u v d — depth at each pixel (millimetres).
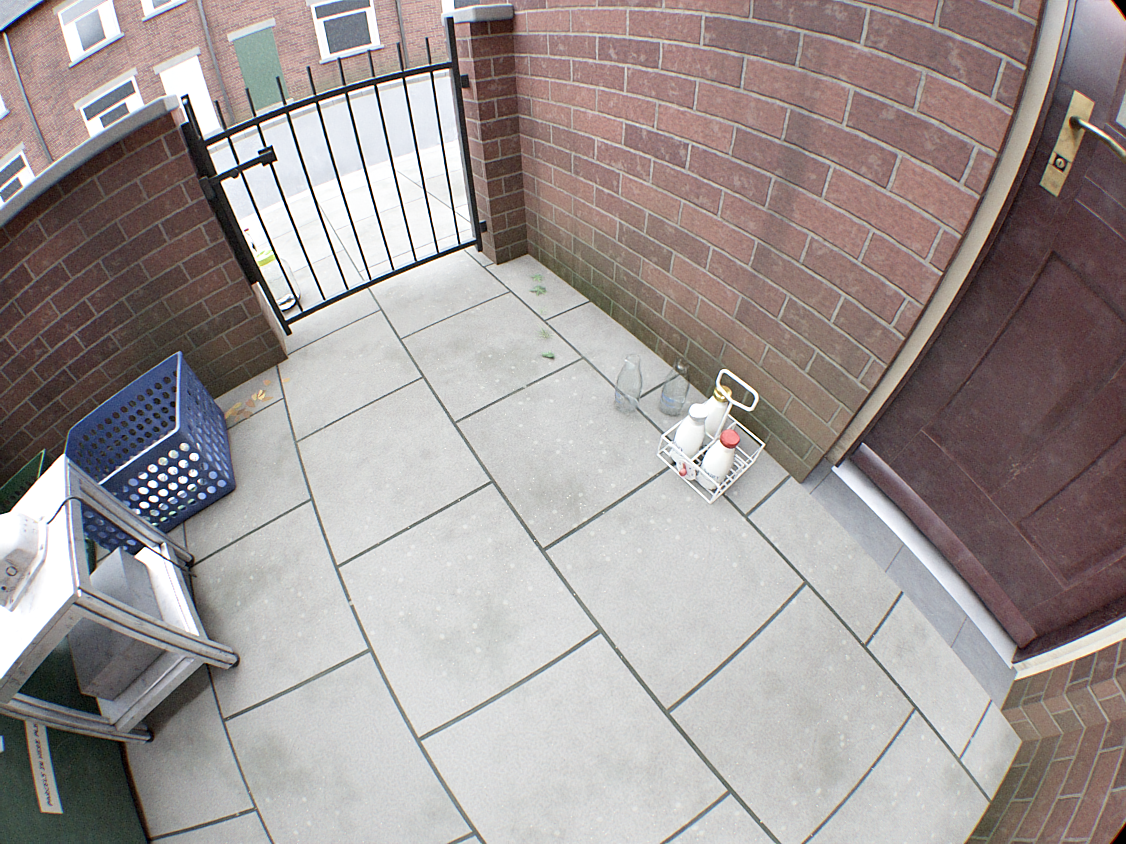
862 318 680
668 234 1031
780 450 1045
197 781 564
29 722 322
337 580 915
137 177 710
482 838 572
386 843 551
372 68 951
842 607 814
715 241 913
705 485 1017
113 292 844
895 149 460
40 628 327
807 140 588
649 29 694
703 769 640
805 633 790
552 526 996
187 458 899
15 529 364
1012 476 610
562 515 1013
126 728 522
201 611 838
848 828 494
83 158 552
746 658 775
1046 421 505
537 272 1650
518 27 1000
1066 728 342
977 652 663
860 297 663
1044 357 474
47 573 386
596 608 871
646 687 759
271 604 868
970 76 283
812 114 548
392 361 1366
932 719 597
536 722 725
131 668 564
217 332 1169
